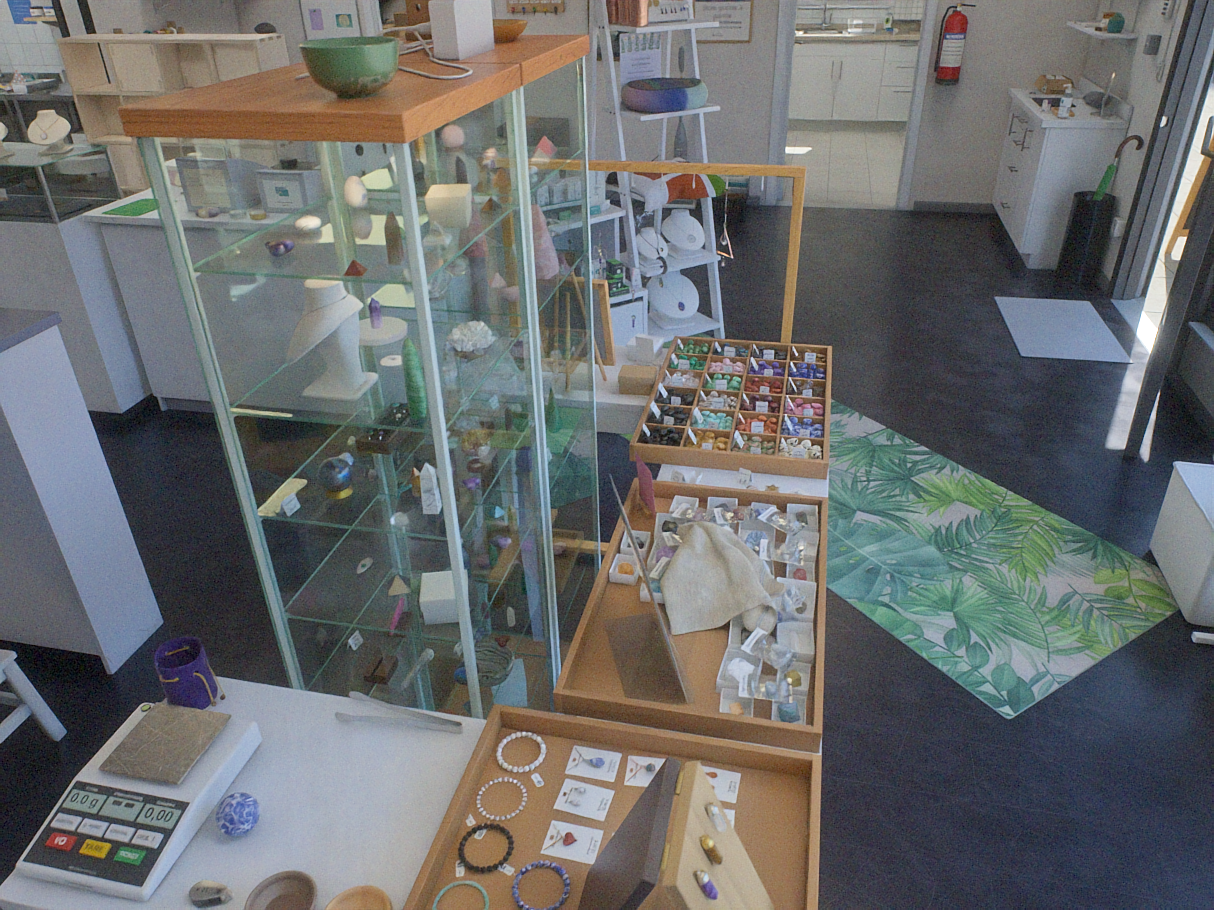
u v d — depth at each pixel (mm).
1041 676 2464
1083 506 3182
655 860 862
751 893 1001
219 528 3177
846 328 4643
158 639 2676
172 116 1054
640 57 3836
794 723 1263
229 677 2531
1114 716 2338
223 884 1112
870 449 3555
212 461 3589
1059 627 2634
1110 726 2310
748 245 5902
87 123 5182
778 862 1115
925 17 5920
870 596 2774
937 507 3190
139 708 1303
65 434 2303
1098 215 4930
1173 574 2748
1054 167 5086
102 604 2486
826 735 2304
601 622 1510
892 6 8953
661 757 1260
